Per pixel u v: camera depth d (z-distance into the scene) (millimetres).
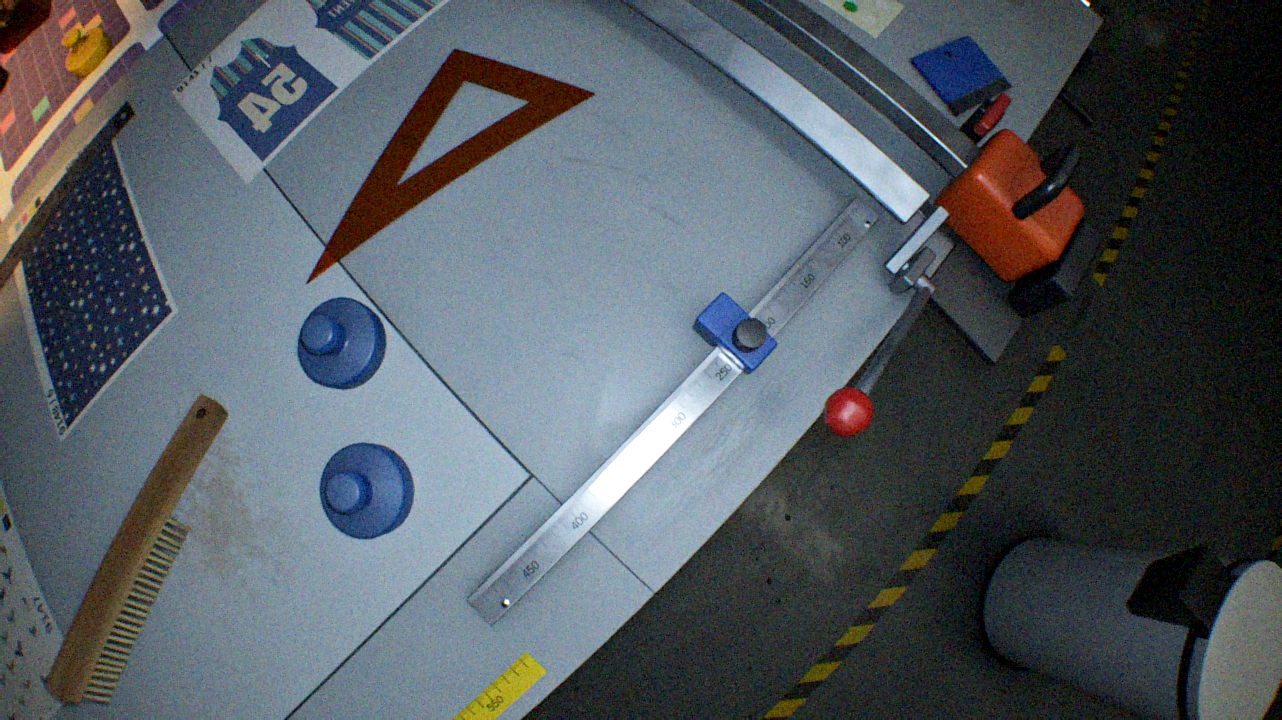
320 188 449
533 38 482
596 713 1152
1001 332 432
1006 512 1252
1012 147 378
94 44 470
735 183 453
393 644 376
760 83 429
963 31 501
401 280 433
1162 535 1231
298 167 454
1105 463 1277
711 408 416
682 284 435
